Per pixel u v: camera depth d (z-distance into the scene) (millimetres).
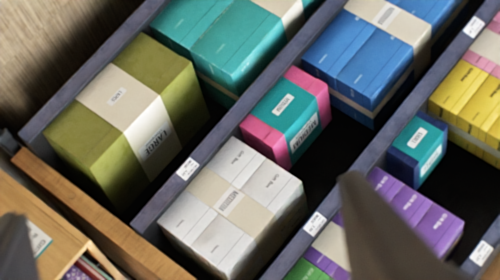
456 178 2169
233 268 1855
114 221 1928
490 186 2145
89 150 1941
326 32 2073
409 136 1932
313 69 2060
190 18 2077
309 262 1841
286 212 1930
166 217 1914
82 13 2149
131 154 2023
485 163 2174
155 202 1898
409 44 2019
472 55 2005
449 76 1989
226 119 1964
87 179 2059
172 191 1907
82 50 2224
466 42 1983
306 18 2132
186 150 2330
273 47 2075
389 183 1898
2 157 2196
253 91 1987
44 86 2180
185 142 2195
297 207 1966
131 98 1990
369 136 2261
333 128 2289
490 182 2149
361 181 109
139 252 1883
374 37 2044
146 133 2025
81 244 1892
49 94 2212
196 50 2032
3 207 1966
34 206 1955
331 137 2278
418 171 1935
